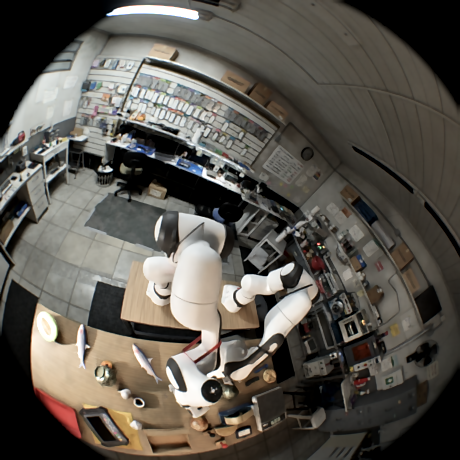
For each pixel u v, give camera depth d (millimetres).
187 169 2143
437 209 509
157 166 2345
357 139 1255
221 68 1306
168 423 307
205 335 376
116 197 1995
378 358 961
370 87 382
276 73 1077
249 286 789
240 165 2320
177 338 1265
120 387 331
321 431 811
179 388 245
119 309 1182
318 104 1235
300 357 1873
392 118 452
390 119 480
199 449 223
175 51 835
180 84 1389
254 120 2032
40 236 777
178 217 333
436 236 687
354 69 340
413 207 1013
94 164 1864
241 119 1999
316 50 380
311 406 977
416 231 1229
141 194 2390
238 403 561
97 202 1697
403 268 1335
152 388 426
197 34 586
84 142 1420
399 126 446
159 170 2411
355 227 2292
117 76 871
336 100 873
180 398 255
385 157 977
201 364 325
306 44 366
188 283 274
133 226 1922
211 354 366
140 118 1459
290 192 3277
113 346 461
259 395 622
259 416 493
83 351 320
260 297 1716
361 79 379
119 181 2224
